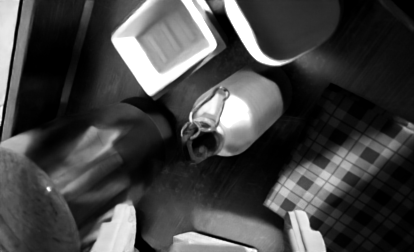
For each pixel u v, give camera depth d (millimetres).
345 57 471
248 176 597
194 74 578
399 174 482
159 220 725
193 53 522
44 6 555
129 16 550
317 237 252
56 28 601
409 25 372
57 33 609
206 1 529
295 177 551
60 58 651
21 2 561
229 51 539
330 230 557
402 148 469
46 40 600
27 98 647
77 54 670
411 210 492
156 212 721
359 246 545
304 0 463
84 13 627
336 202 536
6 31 571
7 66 614
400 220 504
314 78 497
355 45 461
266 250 632
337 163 515
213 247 192
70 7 597
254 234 632
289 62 505
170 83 557
